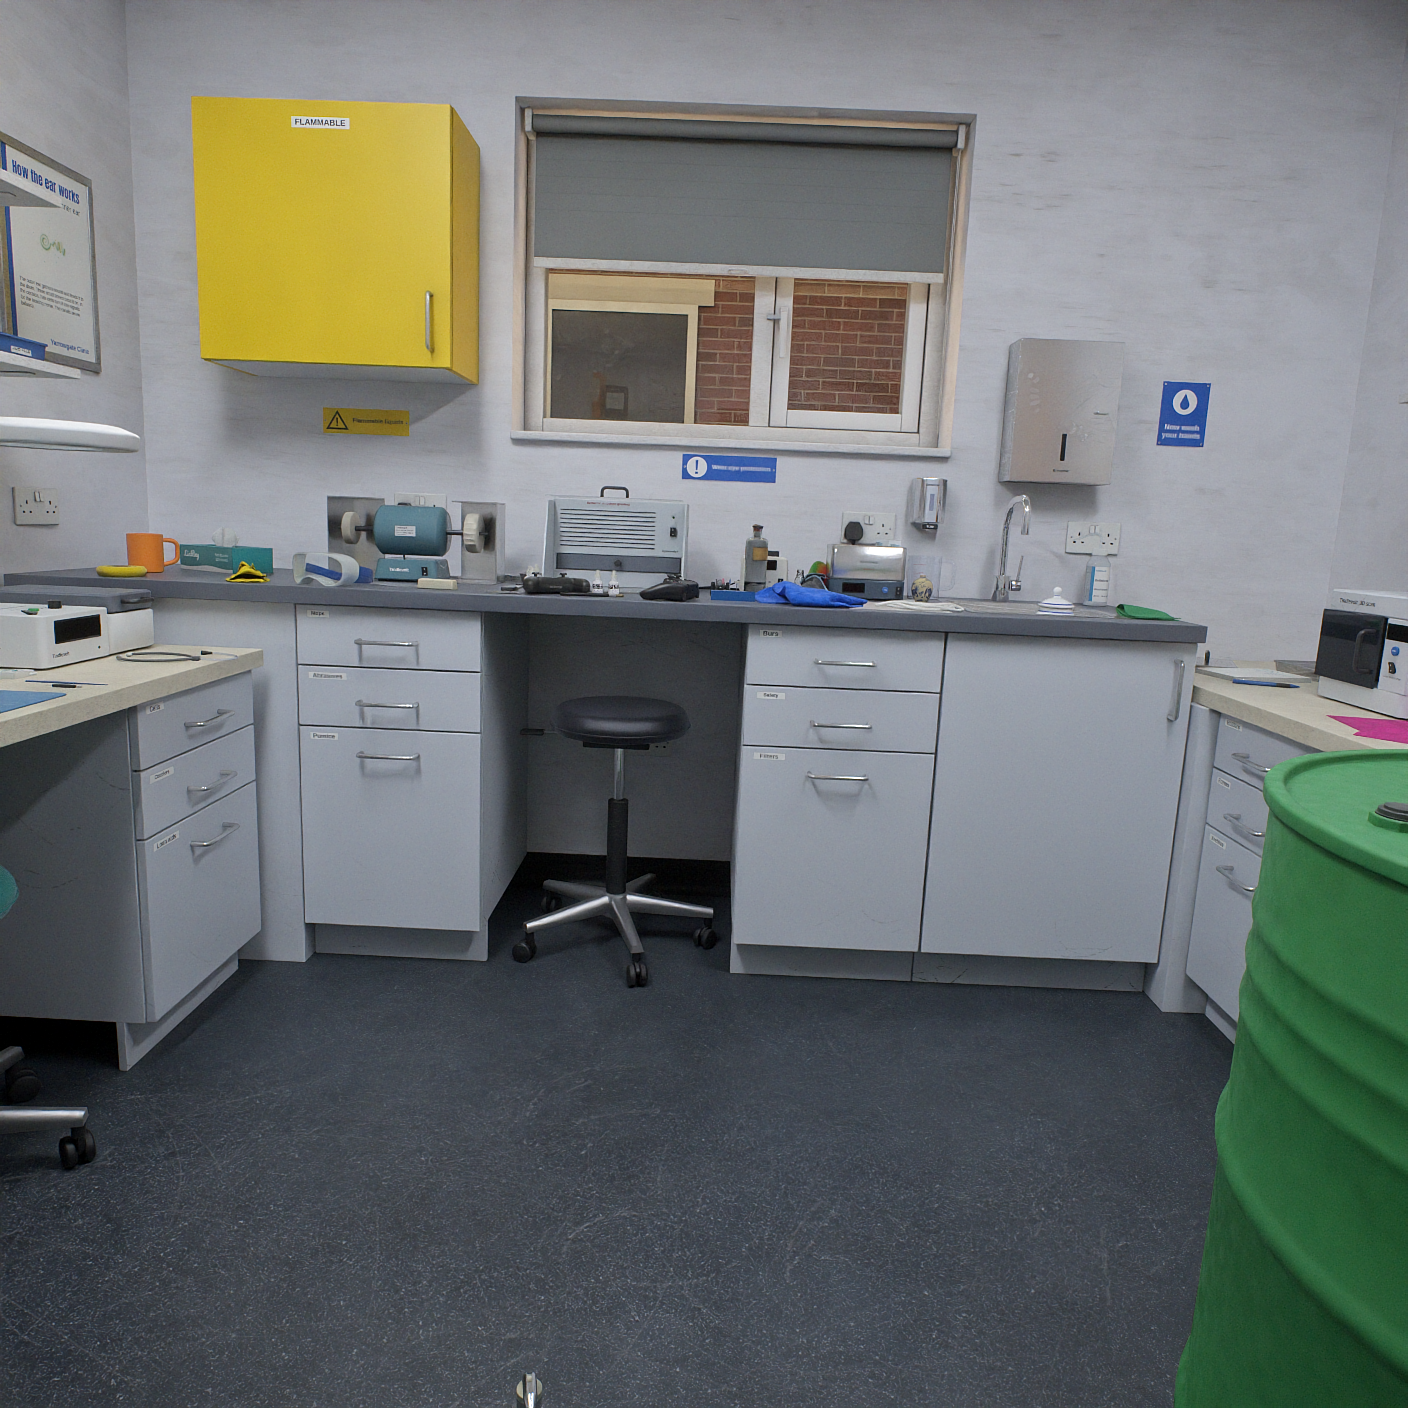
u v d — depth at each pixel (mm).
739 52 2522
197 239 2356
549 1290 1385
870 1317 1361
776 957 2386
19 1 2157
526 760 2810
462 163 2413
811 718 2224
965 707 2213
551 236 2698
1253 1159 750
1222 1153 803
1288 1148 704
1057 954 2309
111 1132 1686
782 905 2300
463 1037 2046
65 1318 1297
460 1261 1431
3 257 2135
